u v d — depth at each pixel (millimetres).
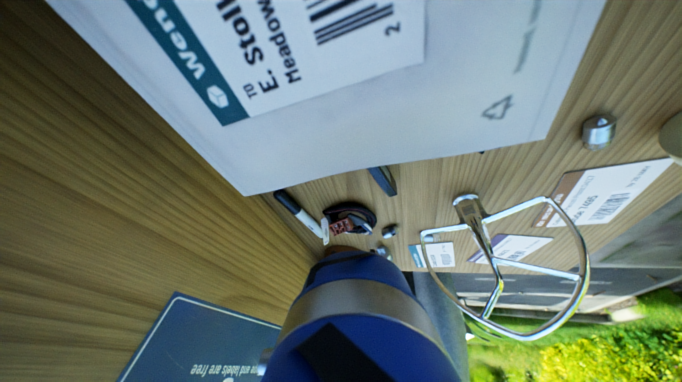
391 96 64
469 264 360
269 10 52
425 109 67
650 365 2581
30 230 105
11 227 100
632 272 1811
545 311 3049
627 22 105
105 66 142
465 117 73
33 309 103
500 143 82
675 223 1273
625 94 129
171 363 161
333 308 67
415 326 64
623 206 199
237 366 220
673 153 127
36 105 111
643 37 108
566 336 3648
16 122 104
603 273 1908
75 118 126
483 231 192
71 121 124
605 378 3099
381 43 53
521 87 63
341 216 304
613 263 1748
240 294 236
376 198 257
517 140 79
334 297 73
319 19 52
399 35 52
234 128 84
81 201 124
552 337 3914
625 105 134
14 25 106
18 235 102
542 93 65
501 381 9205
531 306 2978
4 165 100
